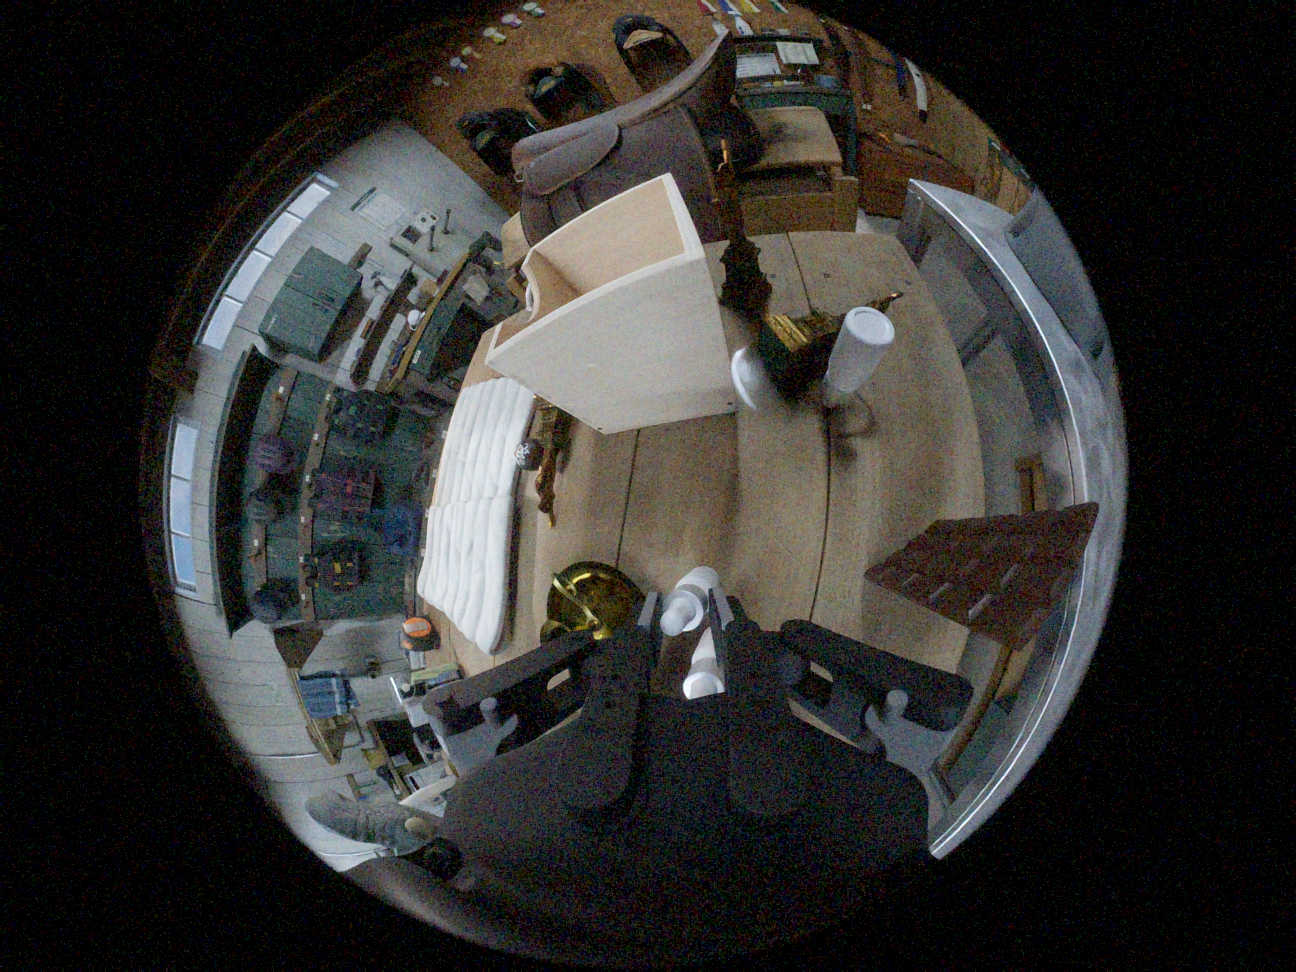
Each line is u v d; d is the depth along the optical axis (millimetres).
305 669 474
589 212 111
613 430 213
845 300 141
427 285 920
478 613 229
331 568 775
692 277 69
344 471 889
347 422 876
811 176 187
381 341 1038
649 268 70
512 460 265
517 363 115
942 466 93
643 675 52
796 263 166
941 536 73
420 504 1250
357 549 1005
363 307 858
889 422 118
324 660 626
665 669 155
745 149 147
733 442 170
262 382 396
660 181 91
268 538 473
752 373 172
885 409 120
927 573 64
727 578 153
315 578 697
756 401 167
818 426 143
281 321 361
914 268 104
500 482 270
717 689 87
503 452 282
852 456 128
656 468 194
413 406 1342
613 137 167
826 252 151
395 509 1097
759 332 151
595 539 207
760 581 142
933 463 97
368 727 696
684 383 139
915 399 108
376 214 632
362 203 499
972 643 280
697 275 68
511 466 263
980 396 413
